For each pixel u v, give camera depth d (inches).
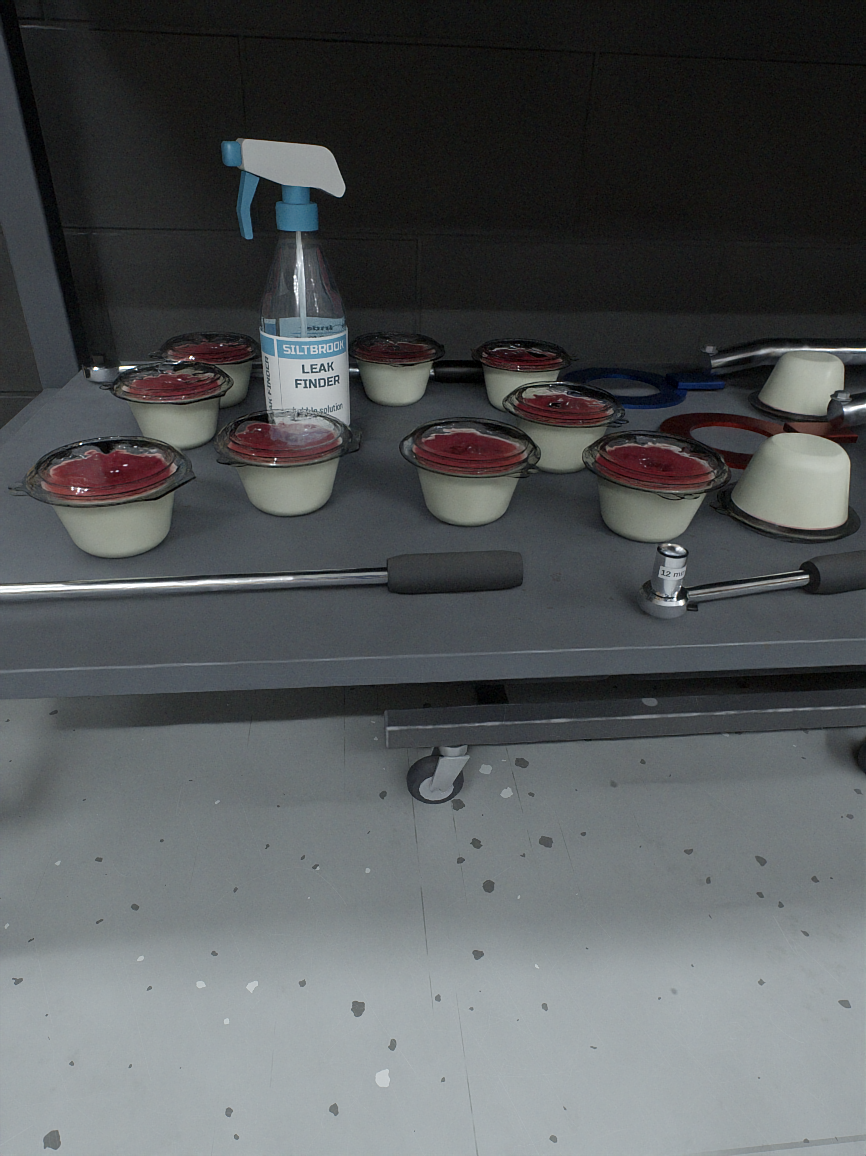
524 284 38.70
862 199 38.12
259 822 25.71
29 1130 17.76
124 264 36.33
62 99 32.59
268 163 21.87
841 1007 20.86
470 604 19.15
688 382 34.81
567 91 34.31
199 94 32.99
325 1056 19.37
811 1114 18.56
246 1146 17.62
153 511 19.94
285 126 33.95
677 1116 18.43
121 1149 17.50
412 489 25.02
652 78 34.37
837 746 29.78
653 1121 18.32
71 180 34.24
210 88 32.91
